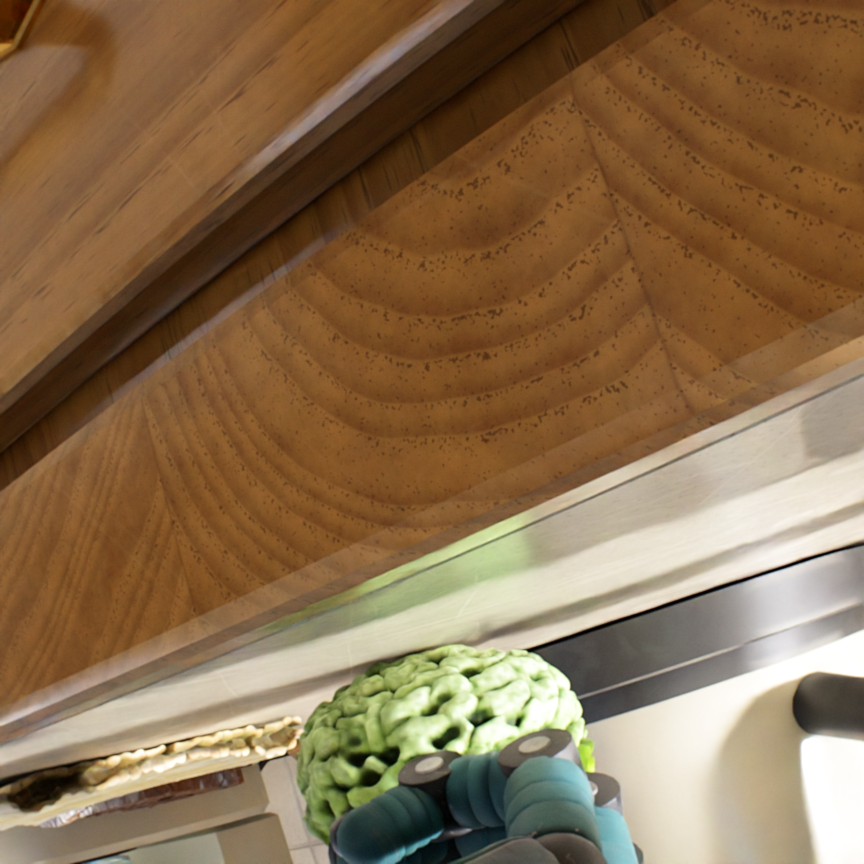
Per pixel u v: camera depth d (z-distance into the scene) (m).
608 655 0.460
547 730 0.233
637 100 0.129
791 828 0.454
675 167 0.126
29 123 0.252
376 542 0.158
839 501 0.273
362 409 0.158
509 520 0.150
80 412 0.279
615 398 0.132
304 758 0.304
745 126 0.120
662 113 0.127
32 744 0.283
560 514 0.160
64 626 0.209
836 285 0.115
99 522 0.200
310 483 0.165
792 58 0.116
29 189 0.252
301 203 0.216
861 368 0.123
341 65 0.188
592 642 0.463
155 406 0.188
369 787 0.287
